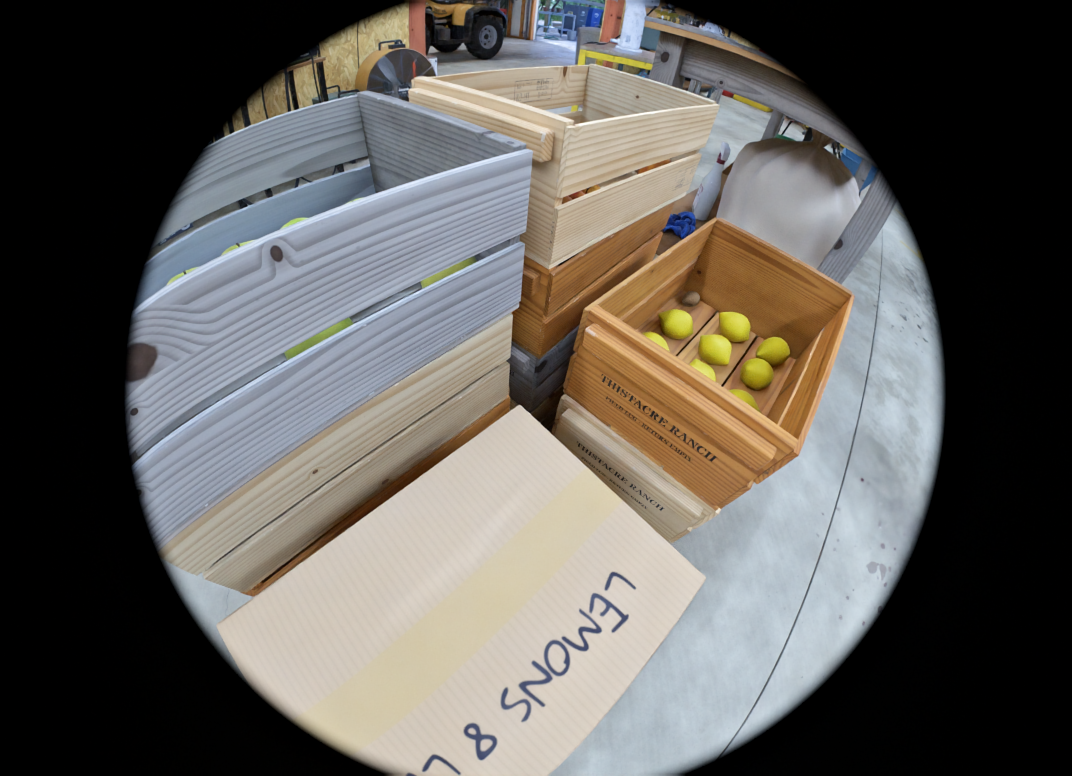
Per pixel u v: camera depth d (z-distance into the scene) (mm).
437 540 313
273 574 437
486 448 372
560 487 354
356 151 439
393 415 388
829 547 843
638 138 452
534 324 591
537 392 739
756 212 921
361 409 344
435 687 245
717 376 649
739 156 1041
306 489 352
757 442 369
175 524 234
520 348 663
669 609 294
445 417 473
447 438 514
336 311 252
